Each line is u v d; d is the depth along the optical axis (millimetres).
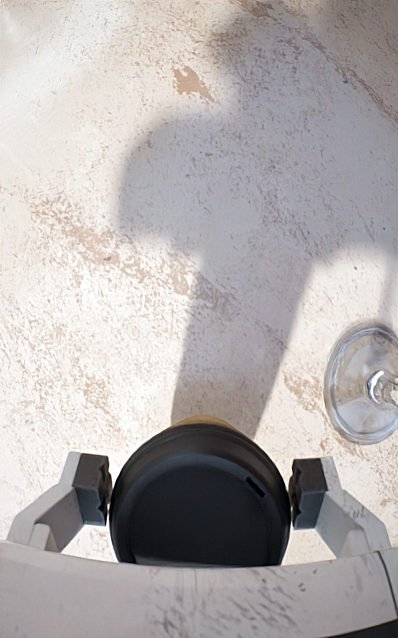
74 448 230
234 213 232
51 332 234
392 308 226
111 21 243
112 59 241
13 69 245
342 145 232
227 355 229
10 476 231
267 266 230
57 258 235
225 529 121
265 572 89
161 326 231
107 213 235
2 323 235
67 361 232
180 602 82
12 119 242
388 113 232
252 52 237
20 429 232
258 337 229
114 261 234
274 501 118
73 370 232
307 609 78
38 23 246
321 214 230
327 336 227
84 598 81
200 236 233
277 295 229
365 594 79
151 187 235
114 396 230
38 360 233
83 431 230
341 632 71
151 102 238
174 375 230
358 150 231
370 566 86
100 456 136
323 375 226
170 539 122
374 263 228
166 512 122
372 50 234
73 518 124
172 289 232
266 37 238
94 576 86
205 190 234
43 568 86
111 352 232
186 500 122
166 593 84
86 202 236
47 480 230
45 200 238
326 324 227
